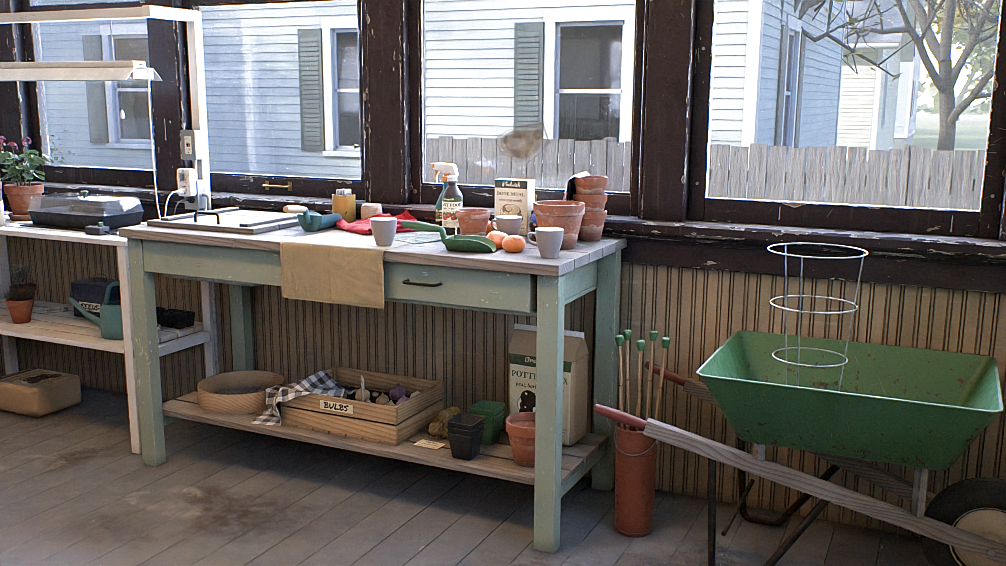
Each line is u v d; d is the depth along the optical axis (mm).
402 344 3601
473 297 2767
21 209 3899
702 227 2980
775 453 3066
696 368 3129
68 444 3649
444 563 2736
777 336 2934
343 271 2903
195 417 3380
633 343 3207
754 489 3116
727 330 3065
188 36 3634
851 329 2900
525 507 3114
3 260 4318
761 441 2556
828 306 2918
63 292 4334
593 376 3290
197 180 3681
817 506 2550
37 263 4373
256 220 3256
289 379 3863
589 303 3249
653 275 3138
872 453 2431
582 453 3040
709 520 2622
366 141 3519
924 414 2297
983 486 2484
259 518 3020
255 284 3212
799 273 2918
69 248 4269
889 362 2791
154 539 2873
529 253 2799
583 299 3256
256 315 3878
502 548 2830
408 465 3463
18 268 4146
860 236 2789
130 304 3448
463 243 2790
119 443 3663
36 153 4024
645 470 2861
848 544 2869
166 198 3895
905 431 2349
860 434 2410
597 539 2891
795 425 2476
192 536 2894
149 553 2785
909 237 2745
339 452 3585
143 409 3411
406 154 3464
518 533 2928
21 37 4223
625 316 3202
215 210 3533
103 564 2718
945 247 2695
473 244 2784
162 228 3273
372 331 3649
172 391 4151
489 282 2737
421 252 2802
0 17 3768
